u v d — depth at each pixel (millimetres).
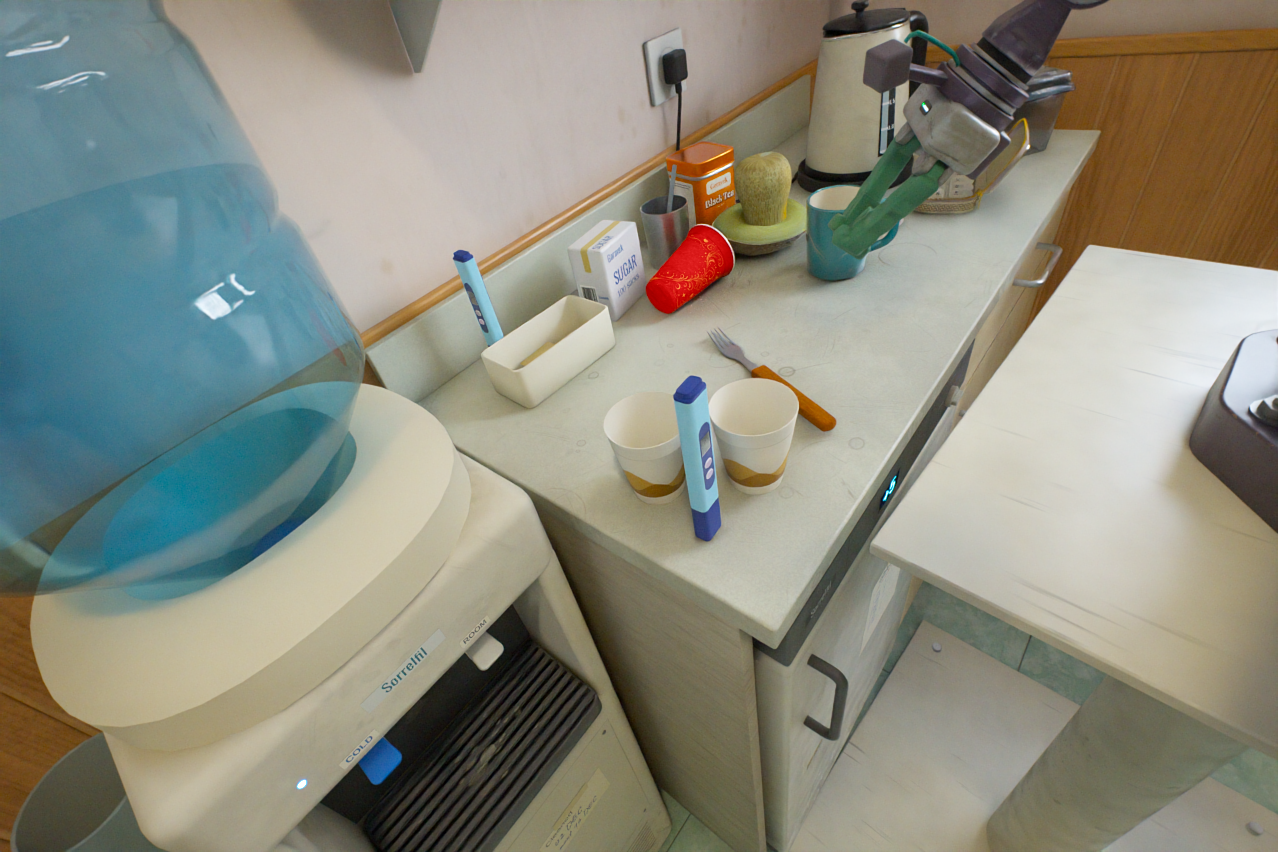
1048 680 1177
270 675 346
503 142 714
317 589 361
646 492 507
